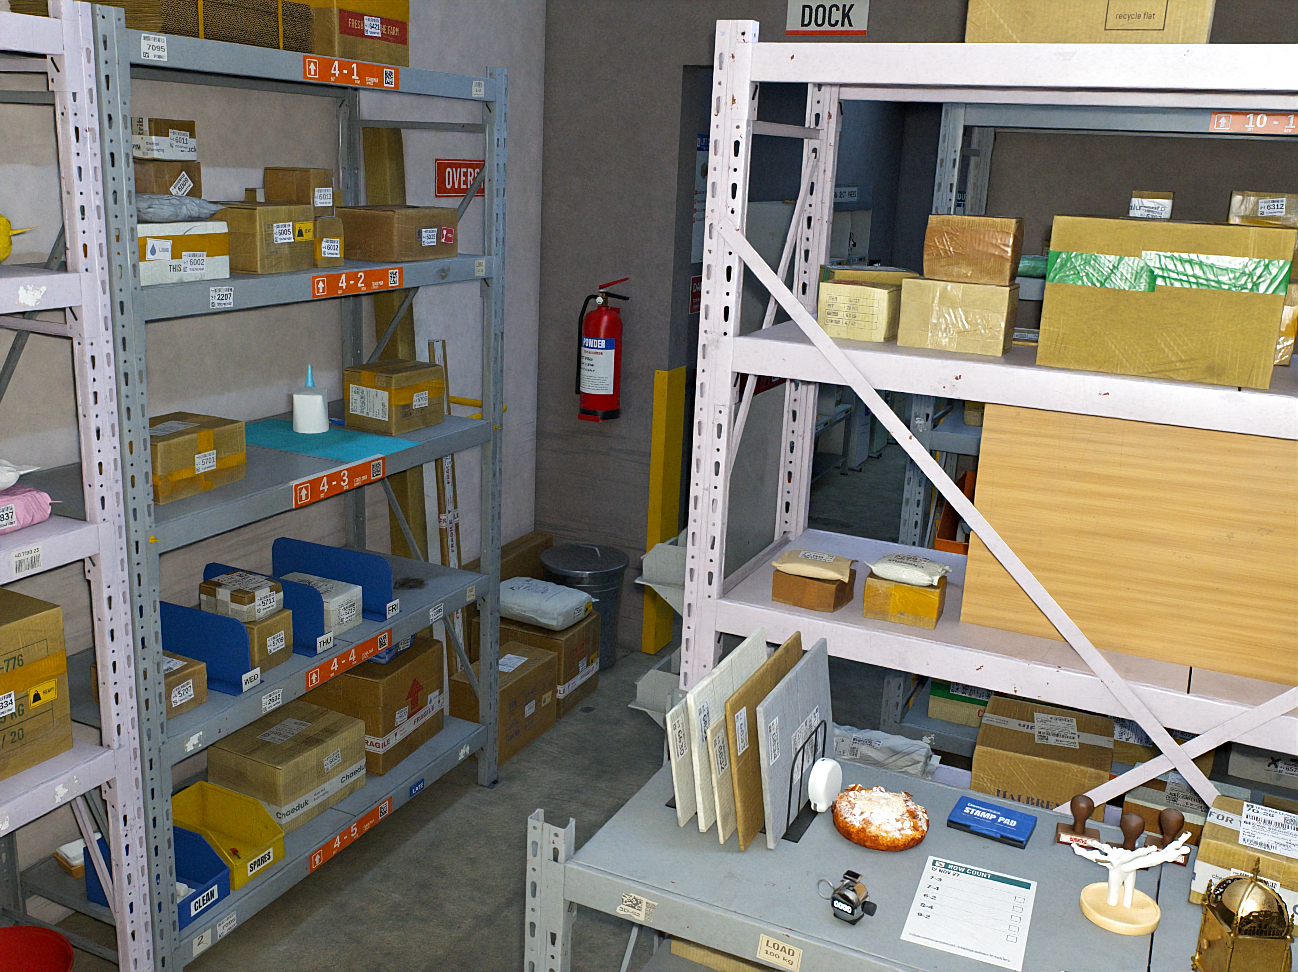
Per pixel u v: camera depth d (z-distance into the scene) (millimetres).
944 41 3769
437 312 3997
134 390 2244
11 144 2533
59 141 2055
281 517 3457
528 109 4315
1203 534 1844
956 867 1714
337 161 3449
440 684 3523
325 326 3506
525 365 4558
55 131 2621
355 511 3725
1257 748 3466
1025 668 1878
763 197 6569
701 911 1602
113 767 2330
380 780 3274
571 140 4383
